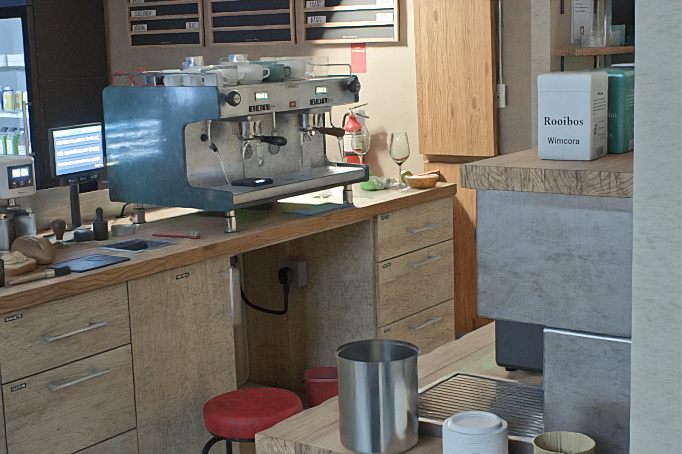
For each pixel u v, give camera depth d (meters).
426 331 4.564
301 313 4.477
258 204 3.674
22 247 3.191
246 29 6.415
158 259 3.257
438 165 5.760
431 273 4.563
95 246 3.466
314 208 4.054
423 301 4.528
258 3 6.357
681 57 1.311
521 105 5.509
